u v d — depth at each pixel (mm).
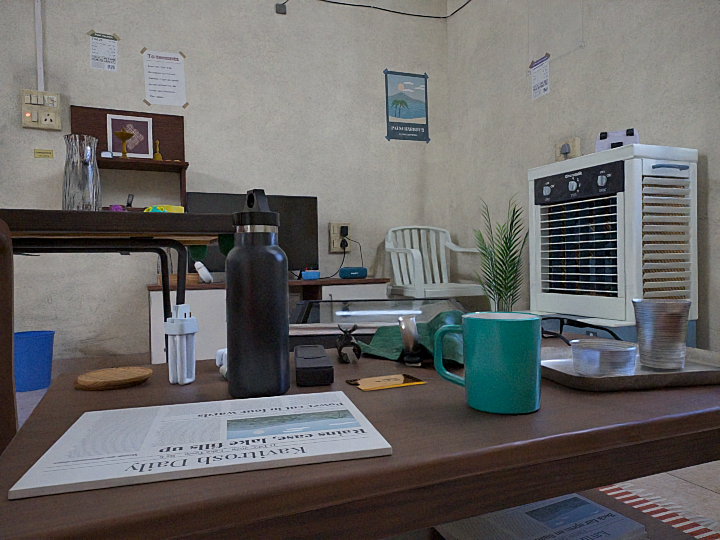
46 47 2719
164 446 432
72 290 2764
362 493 389
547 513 833
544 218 2300
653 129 2223
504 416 521
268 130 3164
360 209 3400
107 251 1608
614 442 487
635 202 1865
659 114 2198
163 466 389
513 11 3015
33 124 2671
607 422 498
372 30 3428
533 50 2870
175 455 411
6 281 837
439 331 587
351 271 3033
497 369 524
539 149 2838
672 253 1930
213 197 2833
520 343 521
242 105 3103
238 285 595
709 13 2011
